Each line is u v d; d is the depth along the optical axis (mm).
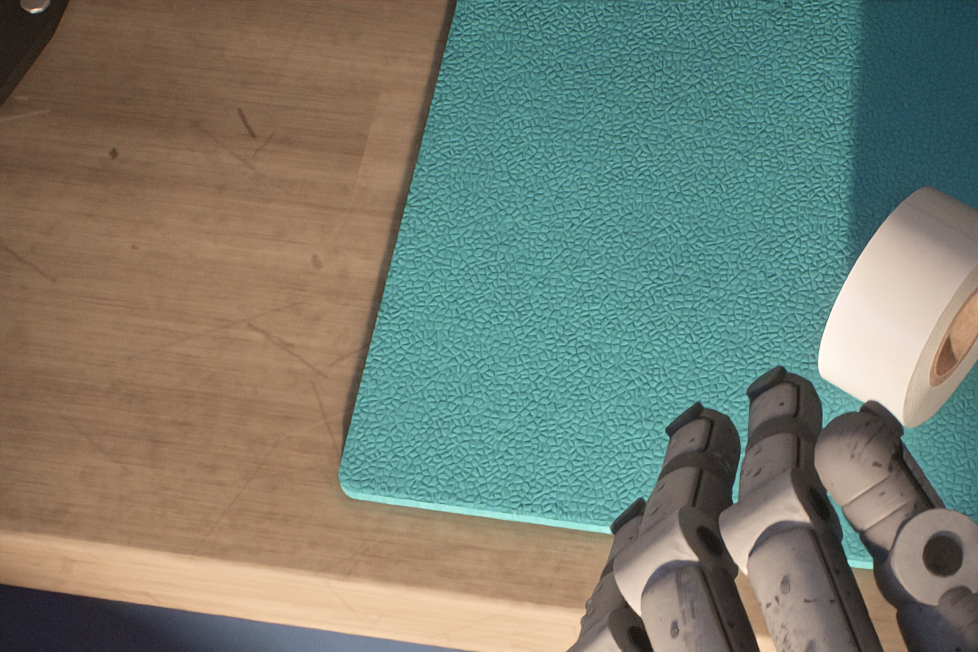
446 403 763
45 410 773
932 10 813
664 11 818
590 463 753
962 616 538
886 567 545
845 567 548
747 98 803
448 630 759
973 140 793
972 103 798
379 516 753
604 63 811
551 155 797
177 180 804
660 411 759
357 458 757
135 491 760
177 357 778
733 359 765
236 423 768
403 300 778
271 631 810
